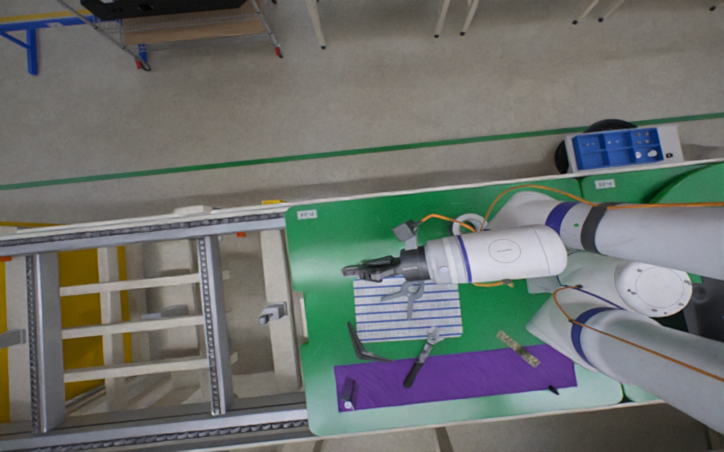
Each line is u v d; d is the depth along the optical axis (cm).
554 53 165.0
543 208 39.7
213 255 82.2
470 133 161.1
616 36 165.8
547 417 148.3
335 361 73.7
